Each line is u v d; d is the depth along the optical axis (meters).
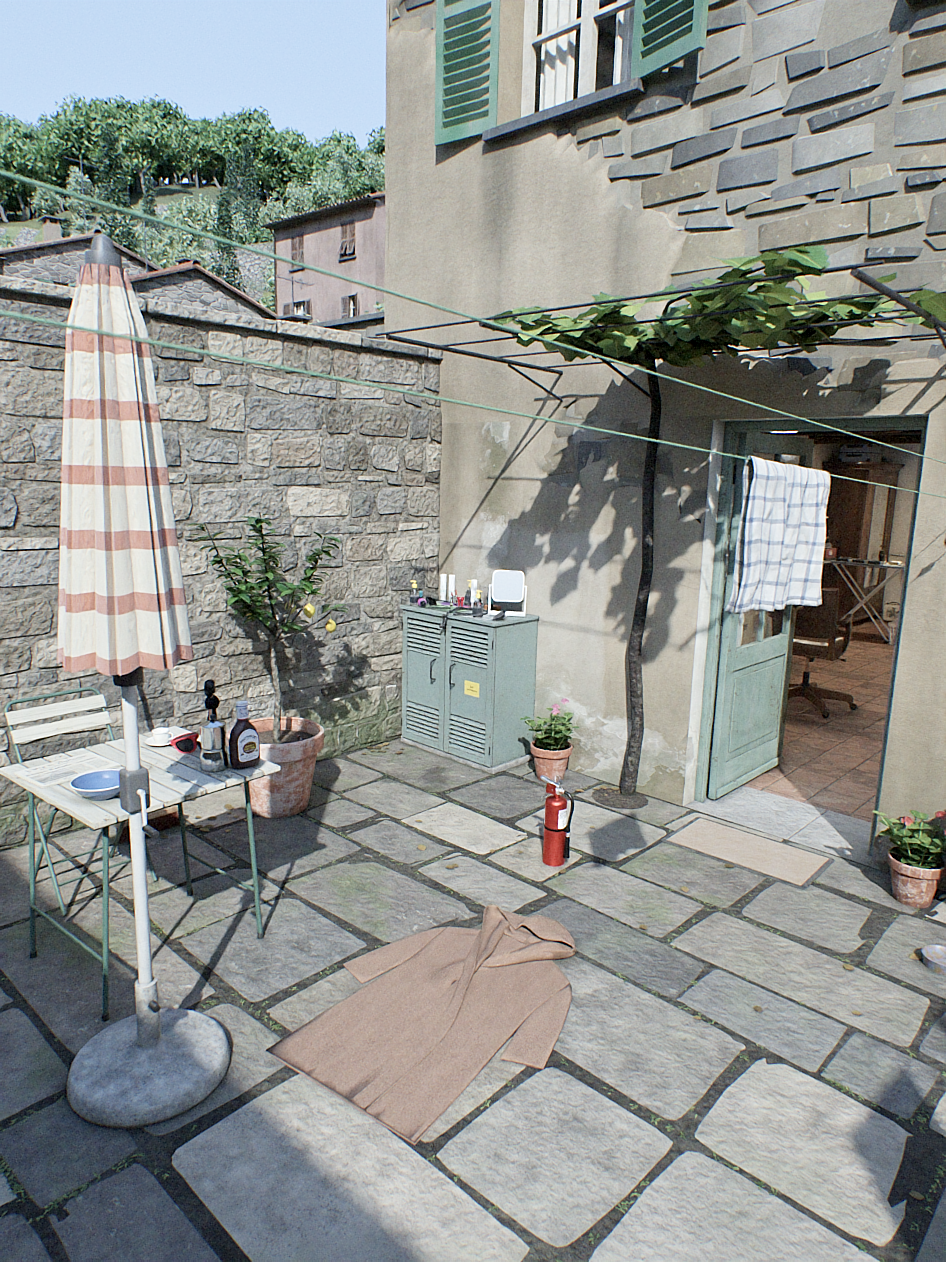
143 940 2.383
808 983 2.997
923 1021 2.804
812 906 3.541
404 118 5.328
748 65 3.825
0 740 3.786
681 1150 2.242
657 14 4.031
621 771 4.839
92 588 2.076
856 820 4.452
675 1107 2.394
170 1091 2.324
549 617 5.065
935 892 3.689
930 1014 2.842
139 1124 2.267
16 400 3.624
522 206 4.781
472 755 5.079
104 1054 2.453
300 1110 2.347
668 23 3.983
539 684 5.188
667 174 4.175
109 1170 2.133
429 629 5.213
